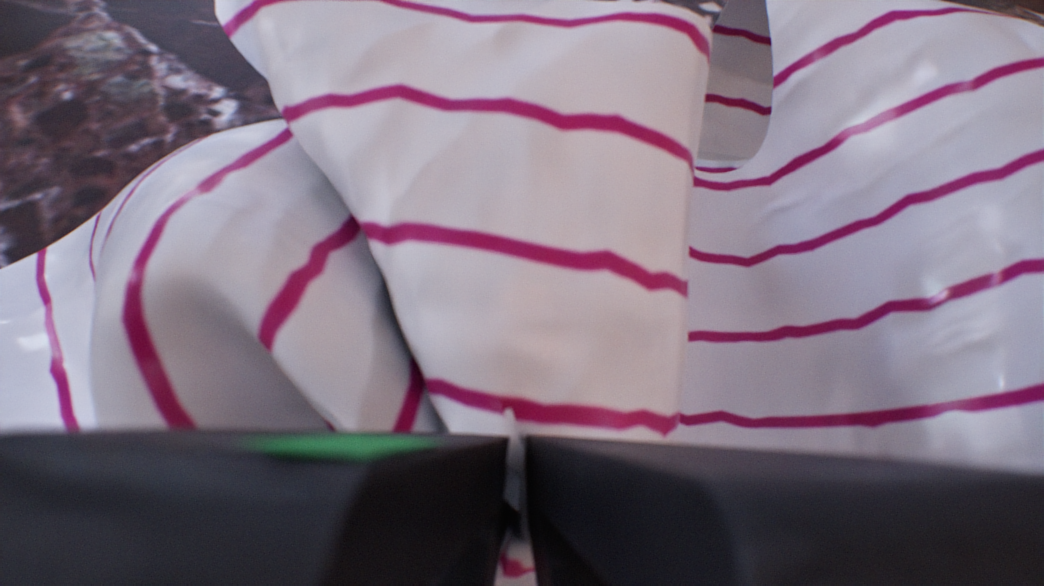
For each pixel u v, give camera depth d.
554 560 0.073
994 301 0.127
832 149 0.168
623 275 0.103
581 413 0.097
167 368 0.092
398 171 0.099
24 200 0.196
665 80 0.113
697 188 0.192
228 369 0.098
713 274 0.186
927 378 0.139
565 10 0.119
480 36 0.113
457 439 0.063
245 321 0.092
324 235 0.109
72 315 0.161
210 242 0.092
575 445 0.059
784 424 0.162
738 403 0.169
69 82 0.234
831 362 0.160
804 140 0.176
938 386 0.136
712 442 0.164
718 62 0.227
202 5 0.274
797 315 0.171
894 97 0.154
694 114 0.119
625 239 0.104
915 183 0.148
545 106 0.105
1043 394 0.116
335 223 0.115
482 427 0.088
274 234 0.098
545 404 0.097
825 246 0.169
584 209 0.102
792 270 0.176
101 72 0.239
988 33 0.145
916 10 0.155
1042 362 0.118
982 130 0.138
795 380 0.166
